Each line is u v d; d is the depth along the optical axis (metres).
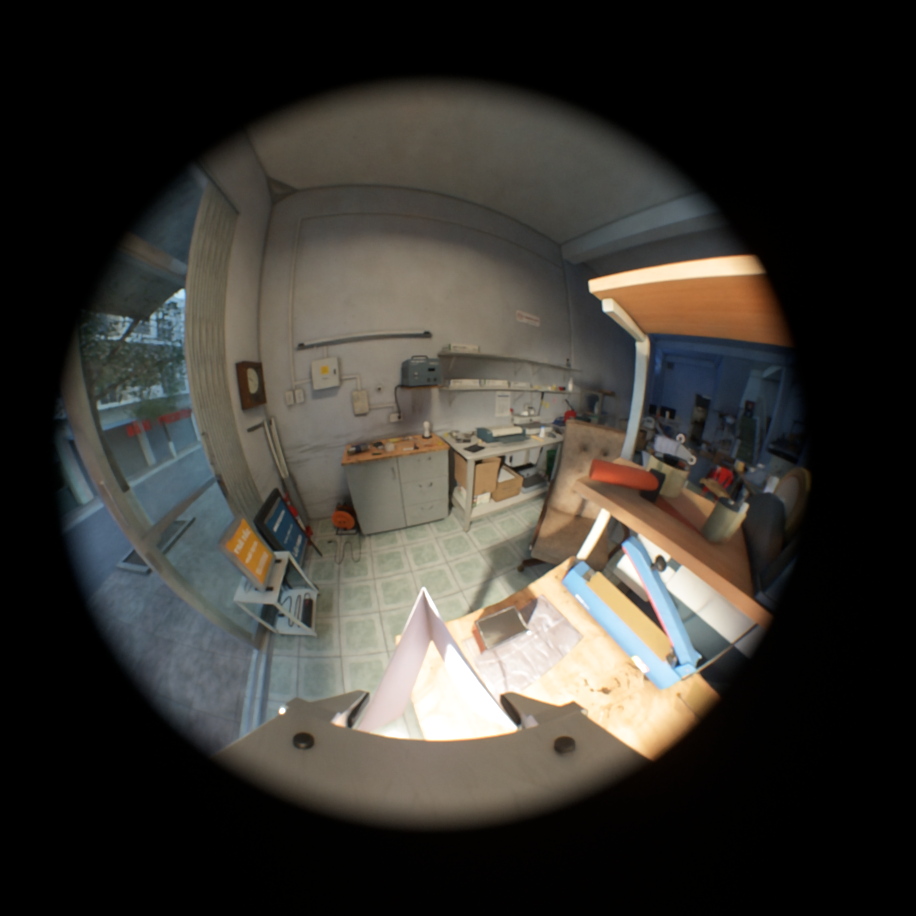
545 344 2.006
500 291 1.604
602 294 0.138
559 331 2.000
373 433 1.783
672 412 3.105
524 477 2.112
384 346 1.531
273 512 0.963
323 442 1.652
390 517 1.661
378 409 1.720
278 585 0.640
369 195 0.770
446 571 1.343
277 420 1.425
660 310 0.101
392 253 1.175
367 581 1.238
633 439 0.275
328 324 1.295
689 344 2.071
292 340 1.232
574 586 0.353
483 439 1.703
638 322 0.163
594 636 0.224
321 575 1.227
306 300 1.132
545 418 2.405
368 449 1.552
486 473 1.668
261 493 1.155
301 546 1.158
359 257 1.108
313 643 0.689
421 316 1.518
